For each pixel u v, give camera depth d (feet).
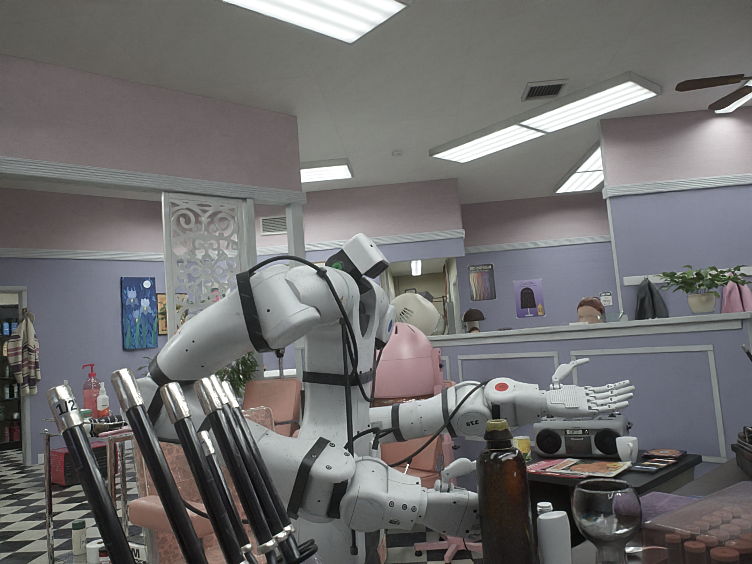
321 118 18.812
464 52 15.084
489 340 12.322
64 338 24.010
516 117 19.849
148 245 26.768
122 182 14.597
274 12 12.092
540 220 32.813
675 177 20.526
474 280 32.753
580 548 3.586
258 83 15.934
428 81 16.669
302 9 12.066
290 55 14.525
